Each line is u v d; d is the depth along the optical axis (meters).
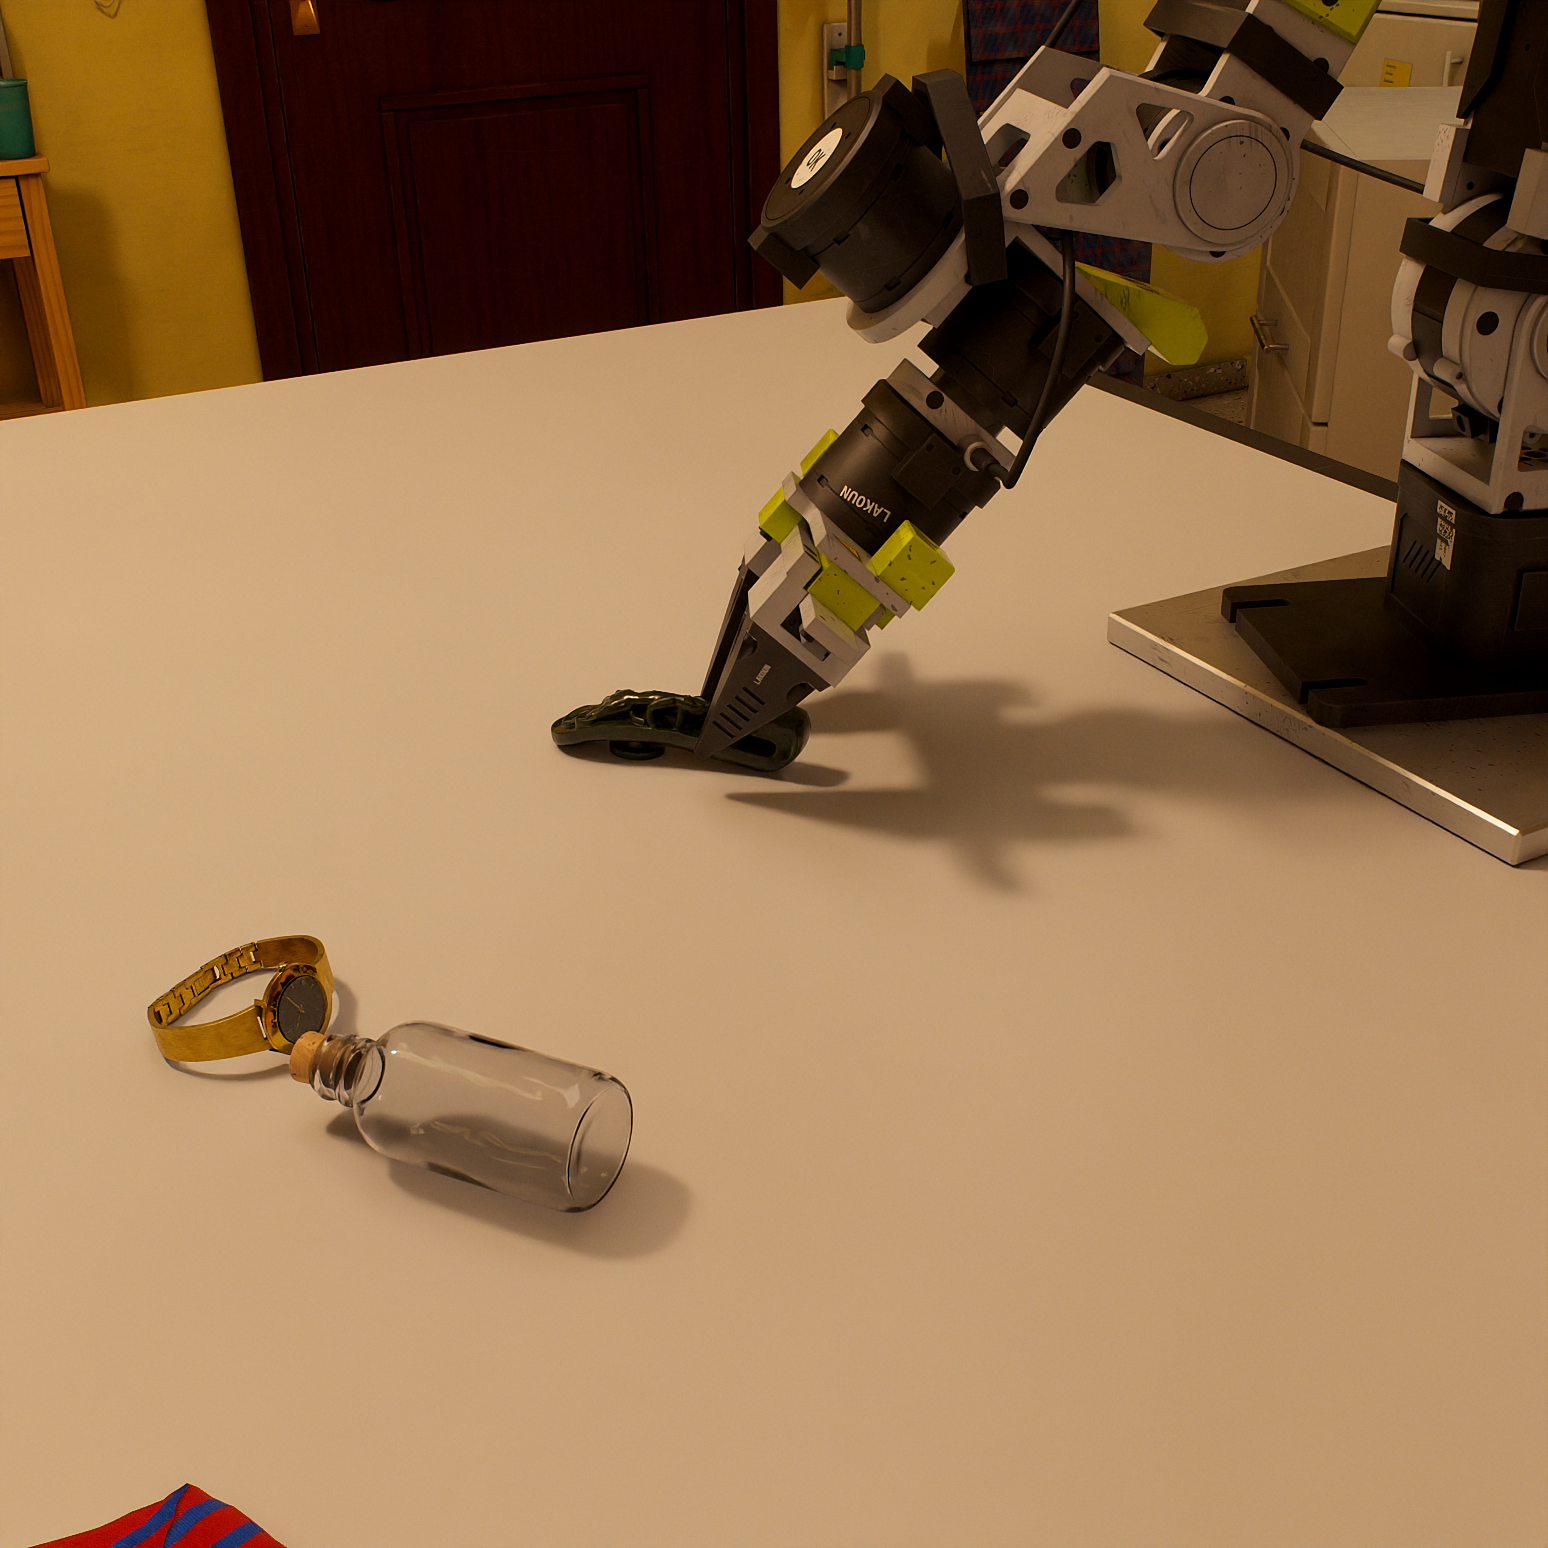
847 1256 0.490
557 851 0.686
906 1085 0.555
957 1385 0.449
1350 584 0.837
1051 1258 0.487
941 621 0.873
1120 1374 0.451
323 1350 0.464
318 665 0.843
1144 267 3.632
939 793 0.720
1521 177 0.671
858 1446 0.433
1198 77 0.675
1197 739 0.756
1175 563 0.933
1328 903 0.641
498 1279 0.485
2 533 1.013
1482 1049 0.564
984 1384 0.449
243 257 3.119
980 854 0.677
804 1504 0.418
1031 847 0.681
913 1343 0.461
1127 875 0.661
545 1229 0.502
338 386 1.264
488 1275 0.486
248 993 0.607
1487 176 0.724
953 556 0.949
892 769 0.739
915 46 3.562
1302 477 1.047
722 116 3.432
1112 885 0.655
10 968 0.623
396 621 0.888
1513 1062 0.558
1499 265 0.678
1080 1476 0.423
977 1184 0.514
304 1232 0.503
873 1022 0.584
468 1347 0.464
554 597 0.911
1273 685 0.766
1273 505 1.007
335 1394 0.451
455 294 3.316
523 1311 0.474
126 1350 0.465
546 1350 0.462
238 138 3.029
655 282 3.492
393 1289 0.483
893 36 3.532
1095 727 0.768
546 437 1.148
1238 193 0.641
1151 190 0.638
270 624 0.888
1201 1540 0.407
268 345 3.186
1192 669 0.794
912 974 0.608
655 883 0.664
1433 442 0.772
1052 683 0.808
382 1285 0.484
